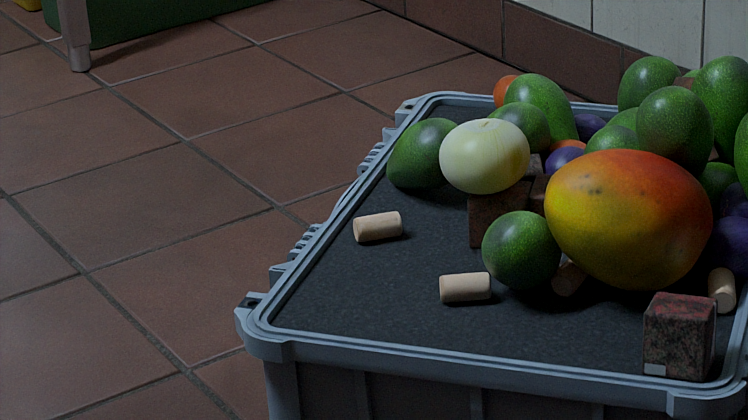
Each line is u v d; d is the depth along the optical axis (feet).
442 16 7.278
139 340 4.904
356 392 3.865
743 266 3.935
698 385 3.526
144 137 6.417
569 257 3.895
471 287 3.966
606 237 3.759
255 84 6.890
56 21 7.675
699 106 3.947
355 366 3.816
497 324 3.897
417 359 3.740
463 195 4.588
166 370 4.729
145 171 6.100
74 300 5.171
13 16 8.022
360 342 3.797
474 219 4.226
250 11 7.828
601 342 3.785
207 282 5.231
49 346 4.902
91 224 5.694
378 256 4.270
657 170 3.808
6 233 5.669
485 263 3.937
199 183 5.965
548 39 6.604
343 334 3.897
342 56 7.146
